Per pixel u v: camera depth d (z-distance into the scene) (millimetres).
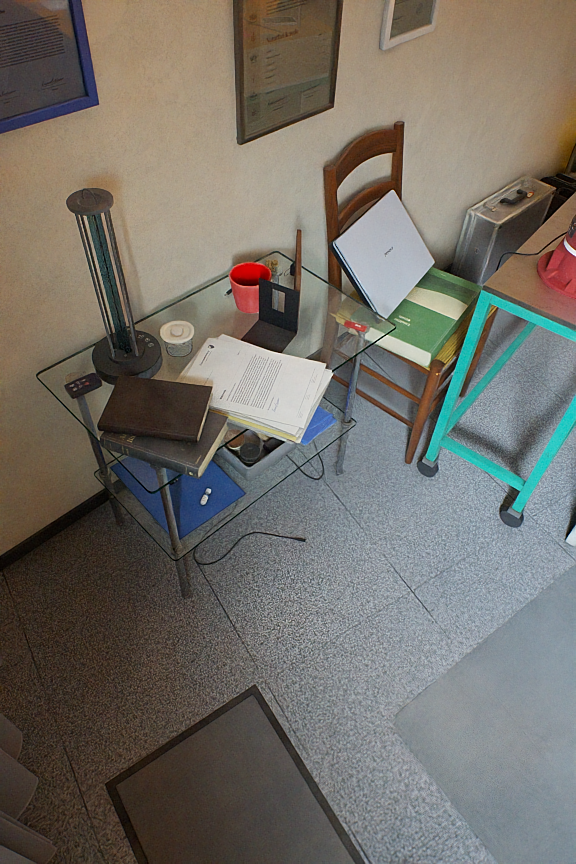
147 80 1253
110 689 1587
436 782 1473
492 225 2514
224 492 1672
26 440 1584
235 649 1666
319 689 1605
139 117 1288
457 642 1699
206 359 1436
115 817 1404
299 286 1450
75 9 1062
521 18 2074
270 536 1899
